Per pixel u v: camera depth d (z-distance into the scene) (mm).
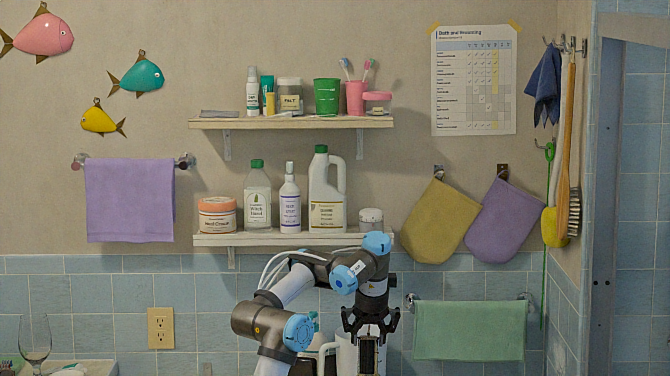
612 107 2246
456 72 2616
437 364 2762
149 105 2636
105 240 2623
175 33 2601
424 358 2668
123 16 2593
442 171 2605
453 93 2626
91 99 2634
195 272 2716
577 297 2363
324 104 2554
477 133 2644
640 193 2287
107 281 2721
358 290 2288
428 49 2606
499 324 2659
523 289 2721
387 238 2221
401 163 2662
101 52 2611
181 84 2625
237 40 2603
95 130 2637
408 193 2677
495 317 2656
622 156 2271
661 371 2366
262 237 2558
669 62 2231
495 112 2634
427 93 2627
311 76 2620
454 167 2664
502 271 2712
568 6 2459
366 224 2577
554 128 2623
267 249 2708
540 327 2704
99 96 2632
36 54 2607
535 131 2645
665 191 2286
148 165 2586
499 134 2644
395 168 2665
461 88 2623
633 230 2303
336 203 2578
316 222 2592
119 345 2755
